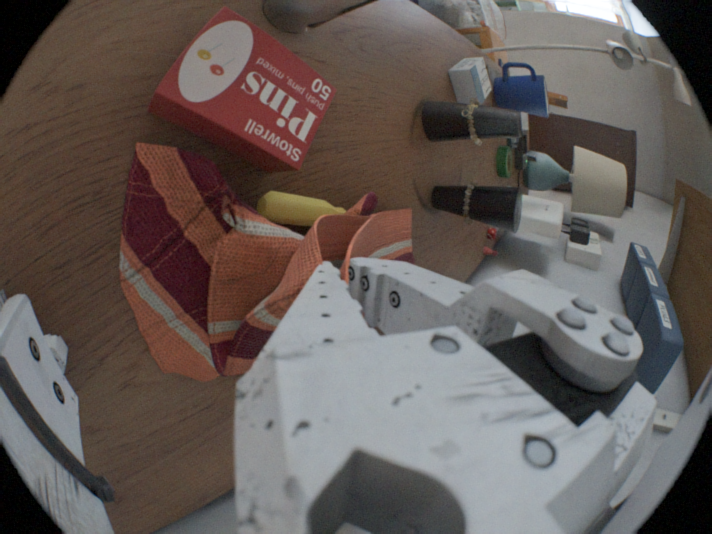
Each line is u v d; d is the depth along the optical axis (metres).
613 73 0.856
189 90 0.074
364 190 0.198
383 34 0.167
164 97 0.068
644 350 0.172
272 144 0.107
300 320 0.054
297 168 0.120
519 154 0.535
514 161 0.551
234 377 0.153
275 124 0.105
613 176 0.438
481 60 0.251
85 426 0.078
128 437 0.100
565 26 0.919
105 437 0.088
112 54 0.056
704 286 0.122
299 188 0.157
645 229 0.559
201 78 0.075
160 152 0.092
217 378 0.144
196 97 0.077
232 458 0.162
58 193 0.061
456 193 0.249
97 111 0.064
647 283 0.211
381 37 0.166
